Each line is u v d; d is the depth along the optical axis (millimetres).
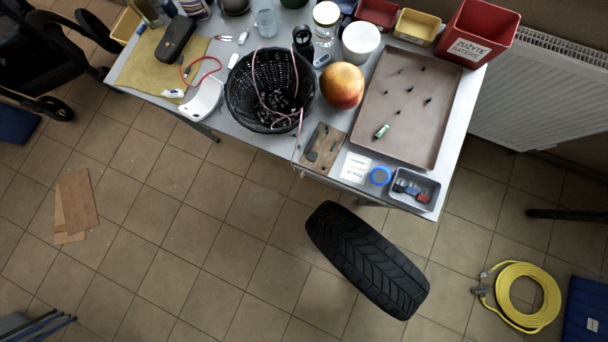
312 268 1273
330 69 553
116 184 1428
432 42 660
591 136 1010
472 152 1346
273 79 612
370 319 1210
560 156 1233
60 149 1495
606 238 1219
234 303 1261
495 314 1181
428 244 1264
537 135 1027
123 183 1426
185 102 667
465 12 593
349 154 611
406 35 639
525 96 855
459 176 1324
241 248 1314
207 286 1285
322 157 612
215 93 641
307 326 1220
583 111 811
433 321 1194
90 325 1278
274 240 1313
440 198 577
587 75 682
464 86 630
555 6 630
